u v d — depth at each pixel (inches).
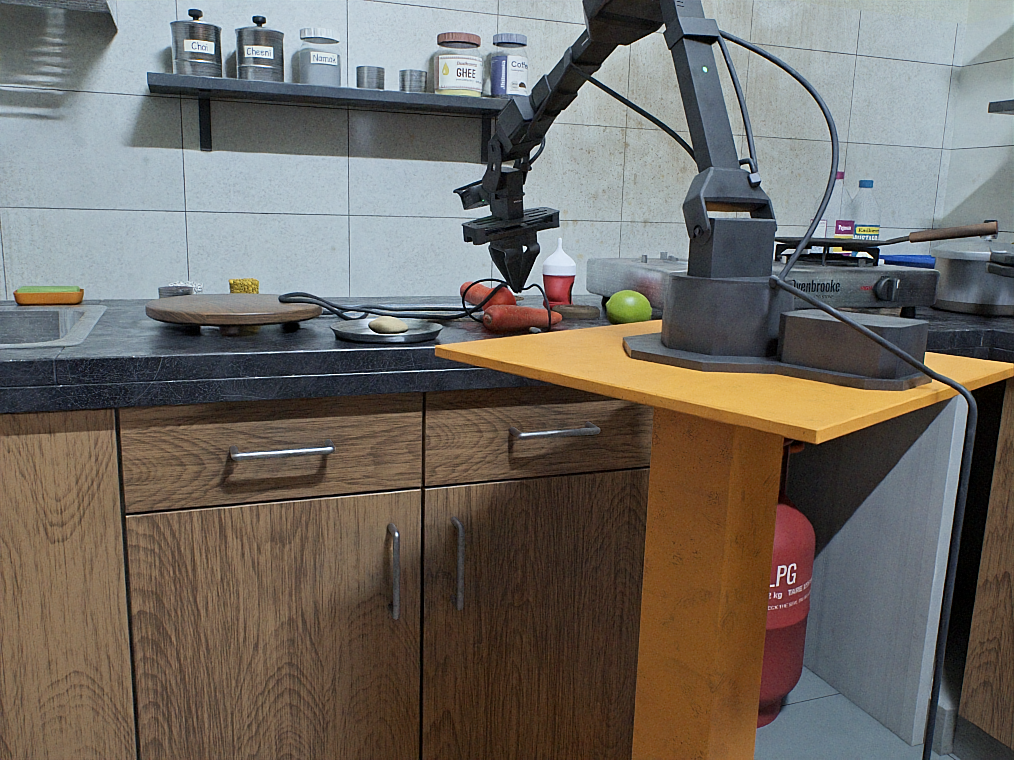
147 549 42.51
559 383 30.33
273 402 43.30
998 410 81.53
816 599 75.91
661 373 30.62
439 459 47.09
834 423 24.04
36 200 58.31
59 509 40.72
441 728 50.43
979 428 83.59
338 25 62.93
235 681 45.43
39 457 39.98
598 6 36.88
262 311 45.81
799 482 77.38
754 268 34.21
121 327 48.09
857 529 70.81
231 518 43.69
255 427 43.22
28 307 54.99
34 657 41.62
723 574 34.02
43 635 41.57
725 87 75.12
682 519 35.13
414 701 49.45
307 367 42.62
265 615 45.31
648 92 72.64
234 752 46.18
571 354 34.06
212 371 41.06
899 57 80.99
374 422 45.37
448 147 67.54
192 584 43.64
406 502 46.89
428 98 61.40
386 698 48.78
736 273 33.70
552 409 48.94
